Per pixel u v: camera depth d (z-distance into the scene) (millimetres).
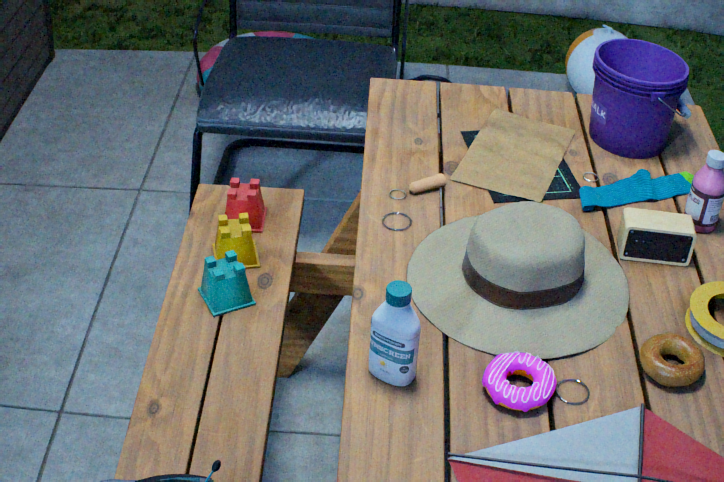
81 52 3745
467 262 1560
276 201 2269
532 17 4132
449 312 1537
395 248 1664
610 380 1440
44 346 2494
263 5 2826
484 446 1337
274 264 2095
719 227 1748
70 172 3104
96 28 3925
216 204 2252
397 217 1731
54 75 3600
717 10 4059
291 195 2288
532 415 1384
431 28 3964
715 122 3518
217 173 3066
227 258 1973
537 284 1498
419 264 1630
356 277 1603
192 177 2696
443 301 1555
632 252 1652
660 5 4073
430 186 1783
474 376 1440
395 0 2774
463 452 1328
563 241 1506
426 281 1597
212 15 4027
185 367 1853
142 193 3025
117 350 2497
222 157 3137
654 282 1619
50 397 2359
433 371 1446
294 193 2295
